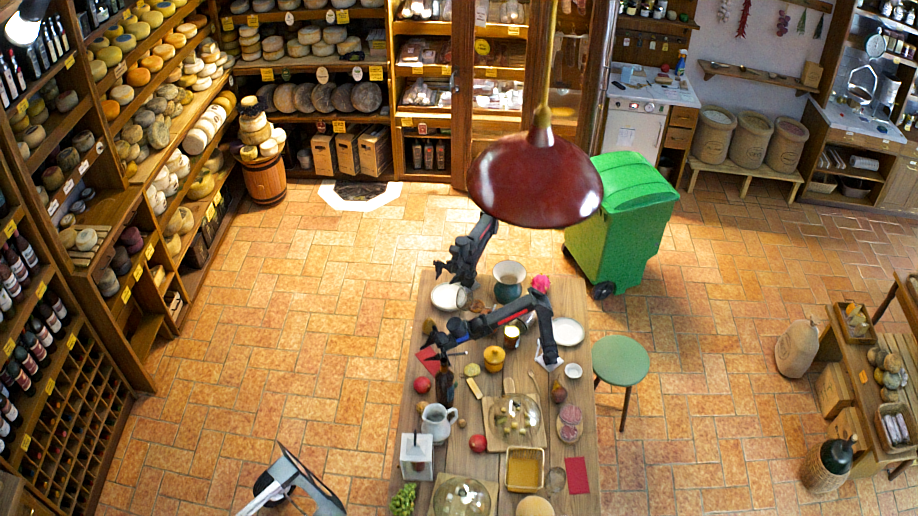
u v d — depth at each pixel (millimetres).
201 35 3608
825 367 3179
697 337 3589
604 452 3026
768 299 3824
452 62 3809
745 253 4155
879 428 2514
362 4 3776
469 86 3876
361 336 3559
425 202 4464
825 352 3353
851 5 3446
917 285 2810
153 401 3133
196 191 3818
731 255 4137
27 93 1971
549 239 4202
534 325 2667
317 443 3028
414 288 3845
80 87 2447
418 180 4629
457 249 2474
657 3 3914
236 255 4028
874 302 3807
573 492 2088
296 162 4686
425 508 2040
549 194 1312
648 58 4281
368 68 3944
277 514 2715
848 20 3527
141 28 2898
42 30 2028
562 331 2638
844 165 4332
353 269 3954
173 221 3407
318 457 2968
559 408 2359
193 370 3315
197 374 3296
